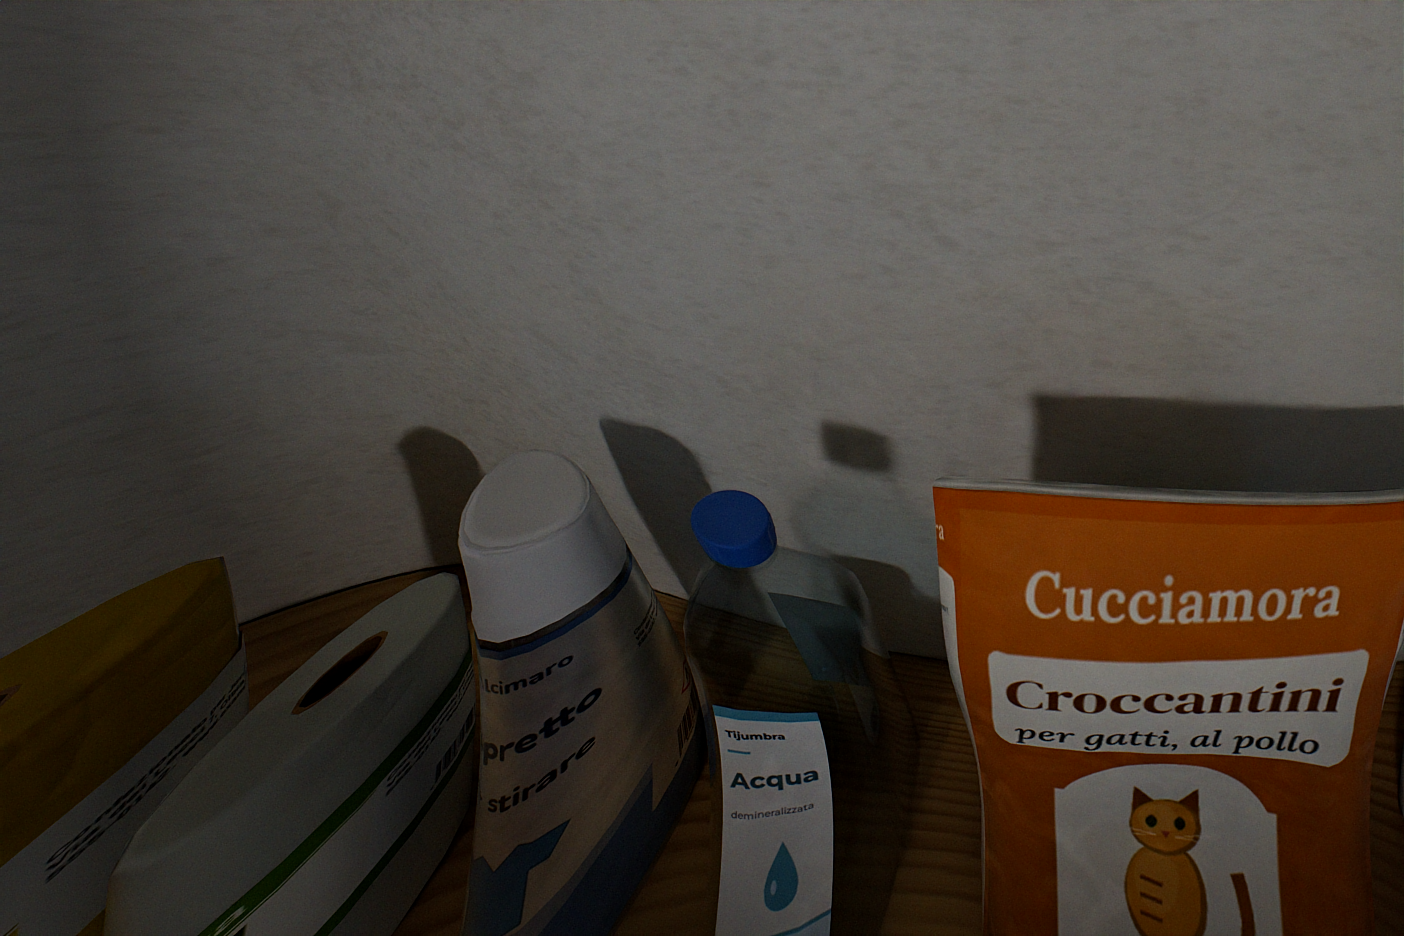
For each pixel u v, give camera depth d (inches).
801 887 13.71
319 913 15.65
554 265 16.39
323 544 20.74
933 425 16.75
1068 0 13.63
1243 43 13.62
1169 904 12.96
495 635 12.93
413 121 15.71
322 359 18.66
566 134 15.28
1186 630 11.69
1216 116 14.07
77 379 18.66
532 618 12.93
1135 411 16.20
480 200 16.10
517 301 16.92
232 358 18.63
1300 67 13.67
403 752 15.53
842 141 14.80
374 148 16.17
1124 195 14.69
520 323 17.16
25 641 20.95
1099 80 14.03
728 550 12.09
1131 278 15.23
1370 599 11.58
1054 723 11.75
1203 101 14.00
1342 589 11.64
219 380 18.85
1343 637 11.44
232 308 18.11
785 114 14.72
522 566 12.55
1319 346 15.38
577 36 14.59
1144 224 14.85
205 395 18.99
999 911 13.89
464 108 15.38
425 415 19.14
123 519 20.07
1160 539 11.99
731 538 12.24
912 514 17.70
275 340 18.46
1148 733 11.72
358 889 15.92
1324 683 11.29
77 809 15.80
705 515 12.62
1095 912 13.26
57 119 16.32
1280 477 16.50
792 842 13.44
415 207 16.53
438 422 19.19
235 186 16.89
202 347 18.49
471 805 17.47
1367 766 12.00
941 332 15.96
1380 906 15.53
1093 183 14.67
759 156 15.04
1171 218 14.76
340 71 15.60
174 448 19.48
